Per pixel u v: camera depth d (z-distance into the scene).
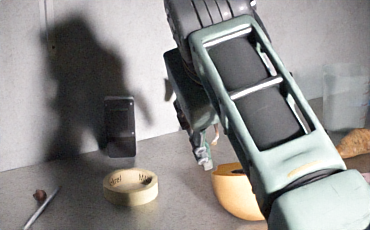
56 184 0.994
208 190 0.968
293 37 1.345
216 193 0.844
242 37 0.470
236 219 0.873
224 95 0.424
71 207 0.915
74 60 1.072
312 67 1.407
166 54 0.603
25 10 0.991
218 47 0.466
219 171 0.887
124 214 0.893
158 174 1.031
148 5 1.120
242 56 0.453
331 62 1.439
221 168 0.932
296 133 0.403
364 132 1.081
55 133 1.096
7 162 1.059
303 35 1.360
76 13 1.046
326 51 1.418
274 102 0.421
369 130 1.091
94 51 1.089
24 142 1.066
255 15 0.511
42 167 1.063
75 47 1.066
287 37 1.335
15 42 0.999
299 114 1.316
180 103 0.622
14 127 1.046
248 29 0.467
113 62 1.118
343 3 1.402
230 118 0.415
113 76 1.127
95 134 1.144
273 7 1.286
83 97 1.106
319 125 0.394
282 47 1.336
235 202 0.820
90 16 1.063
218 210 0.901
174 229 0.848
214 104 0.475
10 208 0.908
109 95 1.135
